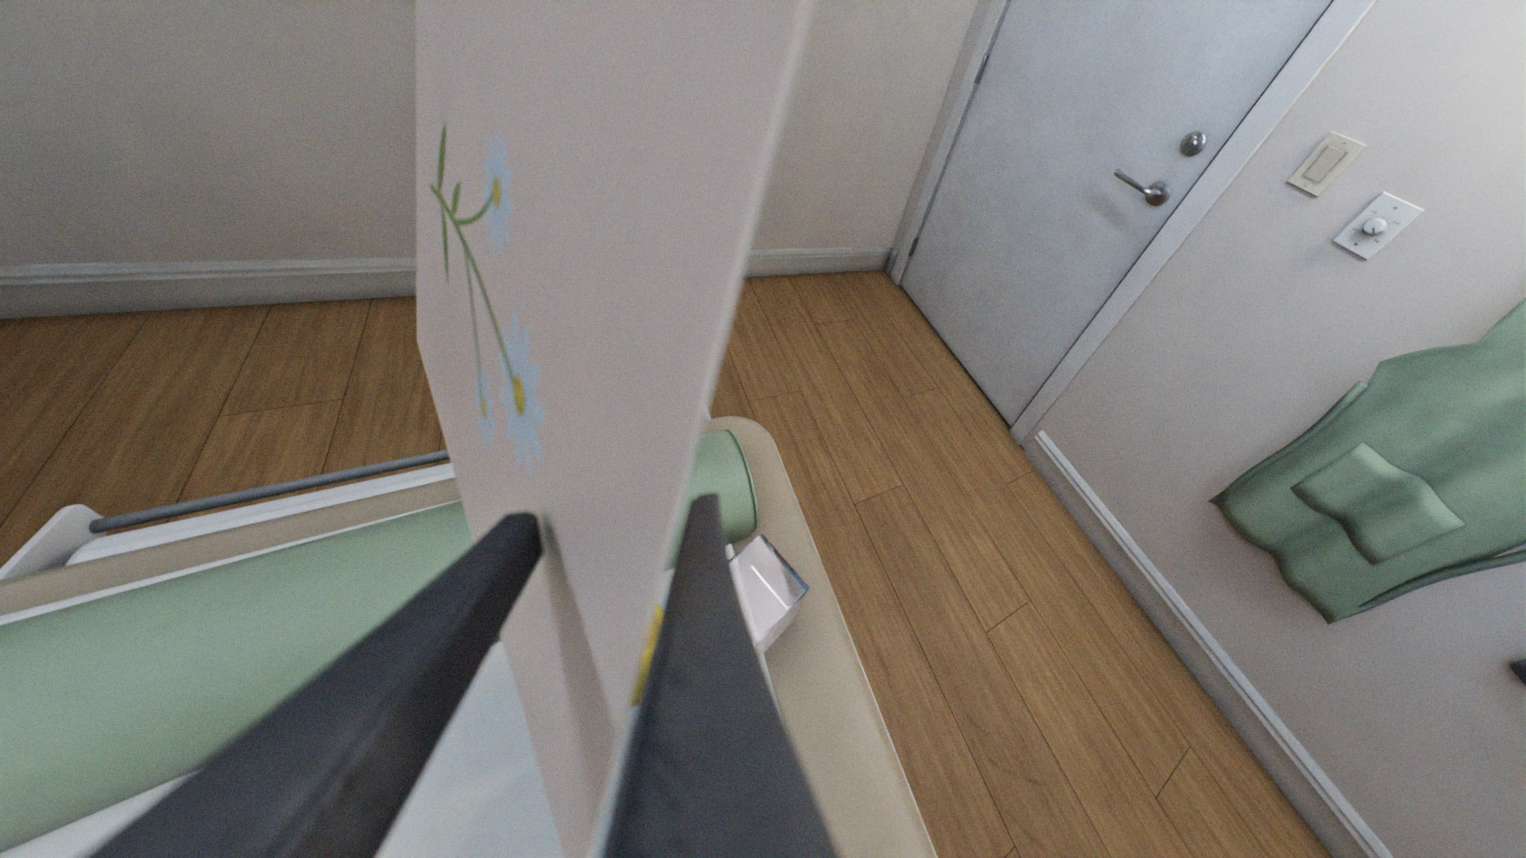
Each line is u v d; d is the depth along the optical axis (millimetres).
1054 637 1228
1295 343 1017
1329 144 929
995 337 1780
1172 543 1297
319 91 1018
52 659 280
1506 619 816
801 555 536
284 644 318
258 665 310
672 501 51
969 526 1396
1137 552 1378
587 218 62
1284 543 1037
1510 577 807
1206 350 1167
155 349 1049
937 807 902
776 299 1901
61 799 267
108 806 285
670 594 65
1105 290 1379
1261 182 1034
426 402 1154
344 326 1230
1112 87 1291
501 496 102
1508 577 809
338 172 1120
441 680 55
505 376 93
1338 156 916
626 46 52
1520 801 827
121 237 1016
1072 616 1288
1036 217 1556
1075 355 1472
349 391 1115
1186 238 1172
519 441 89
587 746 74
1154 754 1096
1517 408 738
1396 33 843
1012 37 1552
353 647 53
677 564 70
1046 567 1377
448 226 124
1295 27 958
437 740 55
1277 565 1094
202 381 1032
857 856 374
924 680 1056
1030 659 1166
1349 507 931
